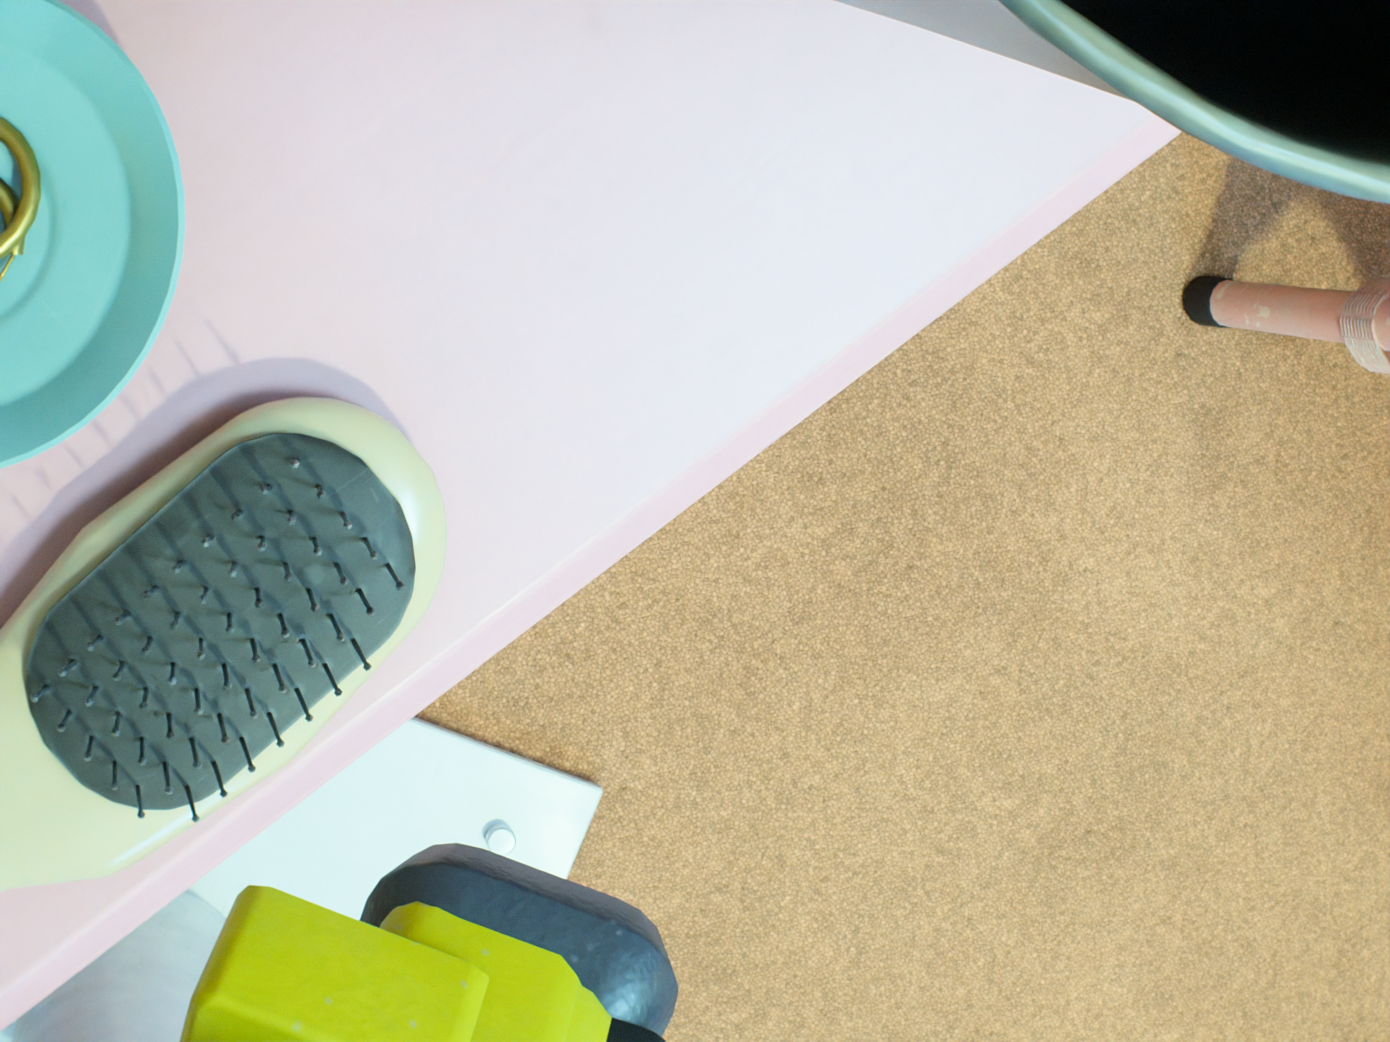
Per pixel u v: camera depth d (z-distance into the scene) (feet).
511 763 4.230
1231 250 4.477
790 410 1.655
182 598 1.480
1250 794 4.687
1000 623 4.477
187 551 1.477
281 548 1.490
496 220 1.565
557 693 4.276
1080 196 1.690
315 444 1.493
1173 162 4.416
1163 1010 4.721
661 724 4.336
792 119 1.605
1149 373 4.473
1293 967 4.790
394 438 1.523
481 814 4.231
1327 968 4.814
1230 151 0.643
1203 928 4.712
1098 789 4.591
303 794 1.622
